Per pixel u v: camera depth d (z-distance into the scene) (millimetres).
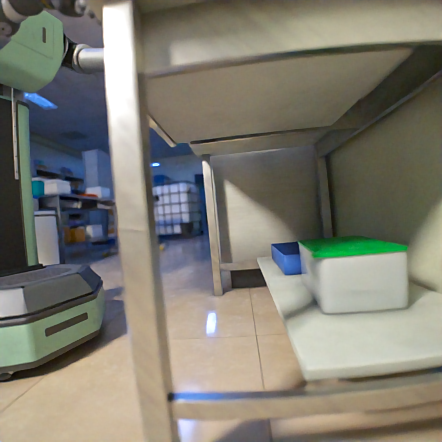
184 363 661
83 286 782
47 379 609
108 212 5347
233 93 452
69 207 3389
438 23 305
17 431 429
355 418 411
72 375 627
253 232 1319
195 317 980
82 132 6191
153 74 357
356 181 925
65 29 2816
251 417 300
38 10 454
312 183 1288
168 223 5106
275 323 857
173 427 314
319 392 299
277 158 1306
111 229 5285
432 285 562
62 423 455
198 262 2209
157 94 429
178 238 5222
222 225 1335
